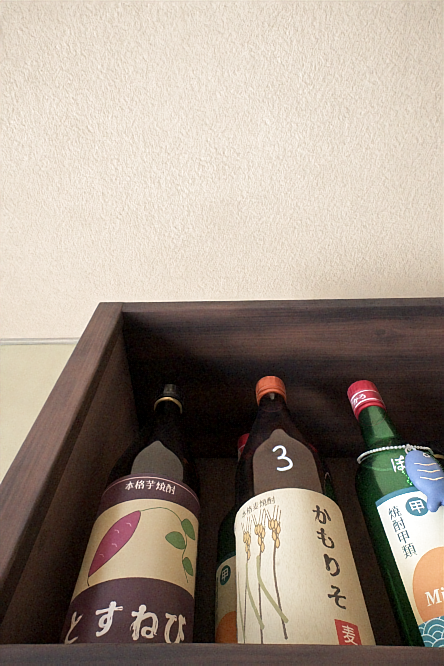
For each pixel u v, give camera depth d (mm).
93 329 447
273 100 659
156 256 800
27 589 266
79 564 354
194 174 719
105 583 263
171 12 604
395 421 568
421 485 302
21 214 761
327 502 303
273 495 301
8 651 204
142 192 737
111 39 622
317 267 807
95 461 396
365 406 424
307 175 718
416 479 306
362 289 831
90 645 205
